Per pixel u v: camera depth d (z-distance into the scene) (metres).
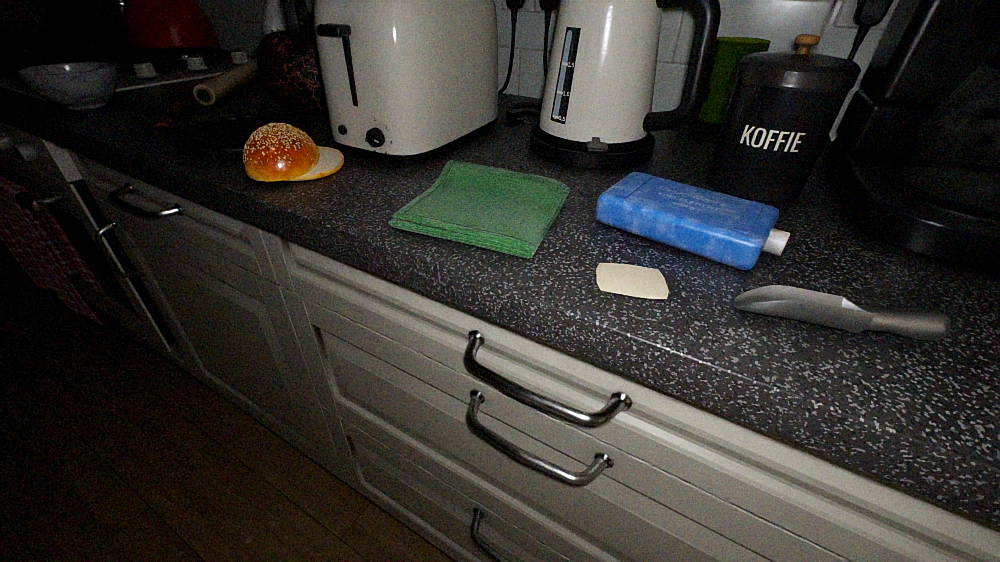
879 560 0.336
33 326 1.612
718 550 0.434
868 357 0.288
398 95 0.510
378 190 0.500
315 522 1.050
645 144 0.610
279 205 0.464
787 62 0.421
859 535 0.334
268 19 1.023
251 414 1.110
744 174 0.482
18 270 1.908
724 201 0.413
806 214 0.464
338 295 0.571
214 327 0.914
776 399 0.269
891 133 0.480
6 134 0.904
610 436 0.428
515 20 0.820
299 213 0.449
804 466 0.333
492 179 0.479
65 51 1.197
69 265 1.132
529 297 0.337
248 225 0.603
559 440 0.475
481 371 0.416
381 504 0.920
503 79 0.915
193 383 1.399
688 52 0.722
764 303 0.304
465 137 0.630
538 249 0.397
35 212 0.995
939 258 0.379
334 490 1.115
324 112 0.778
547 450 0.508
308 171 0.519
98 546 1.001
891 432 0.242
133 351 1.513
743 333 0.306
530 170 0.559
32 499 1.088
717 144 0.512
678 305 0.331
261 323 0.767
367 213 0.452
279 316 0.705
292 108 0.756
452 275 0.370
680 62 0.735
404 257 0.392
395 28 0.475
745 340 0.300
